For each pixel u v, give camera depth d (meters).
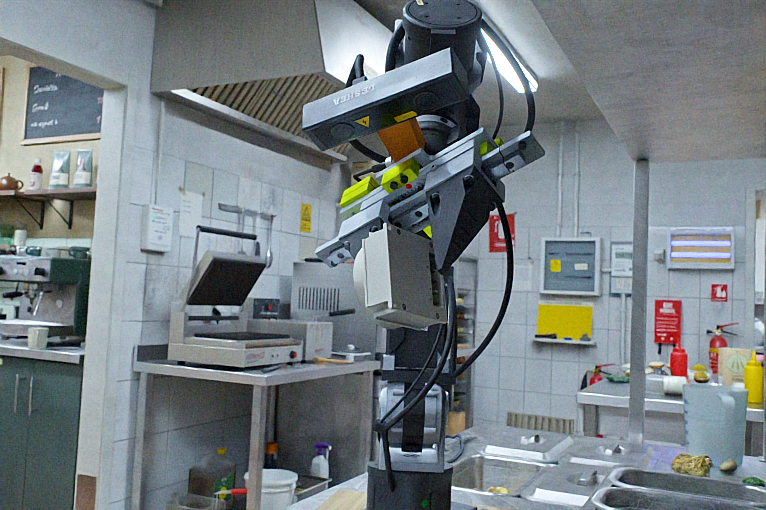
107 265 2.916
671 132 1.310
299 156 4.151
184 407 3.293
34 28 2.569
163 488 3.176
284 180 4.014
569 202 5.268
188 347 2.890
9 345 3.266
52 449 3.054
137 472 2.952
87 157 3.790
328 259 0.582
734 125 1.242
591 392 2.622
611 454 1.328
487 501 1.034
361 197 0.566
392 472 0.828
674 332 4.833
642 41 0.875
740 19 0.797
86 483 2.868
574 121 5.300
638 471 0.867
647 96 1.098
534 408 5.258
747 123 1.226
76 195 3.764
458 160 0.497
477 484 1.329
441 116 0.584
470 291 5.553
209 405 3.451
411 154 0.529
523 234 5.401
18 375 3.130
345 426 3.631
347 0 3.010
